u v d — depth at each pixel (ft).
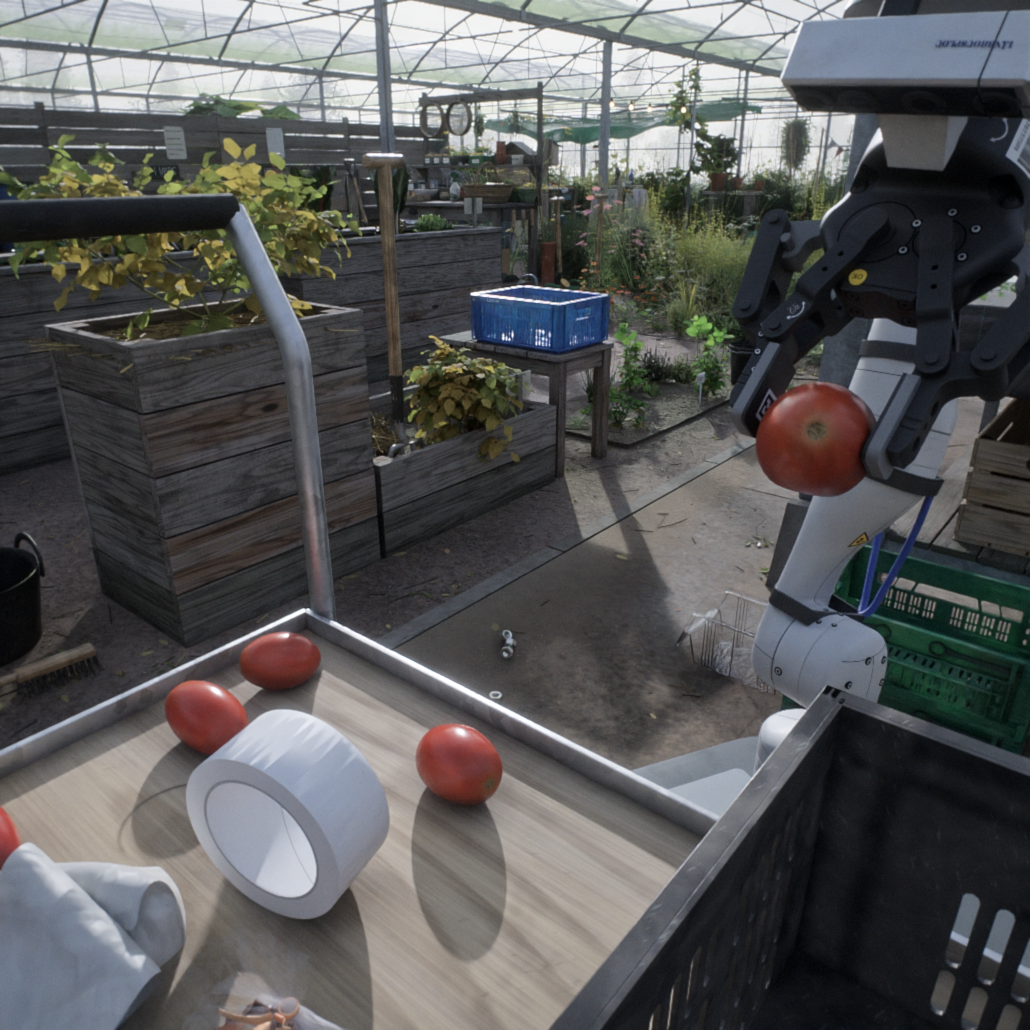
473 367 7.868
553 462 9.302
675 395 12.860
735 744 3.574
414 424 9.422
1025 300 0.976
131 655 6.035
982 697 4.403
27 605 5.933
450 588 7.016
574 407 12.146
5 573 6.441
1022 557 5.694
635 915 1.517
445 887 1.578
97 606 6.717
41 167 23.219
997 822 1.099
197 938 1.469
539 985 1.384
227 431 5.933
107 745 1.970
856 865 1.266
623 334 12.784
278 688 2.149
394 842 1.686
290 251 6.705
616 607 6.712
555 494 9.055
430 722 2.057
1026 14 0.841
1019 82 0.841
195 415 5.703
